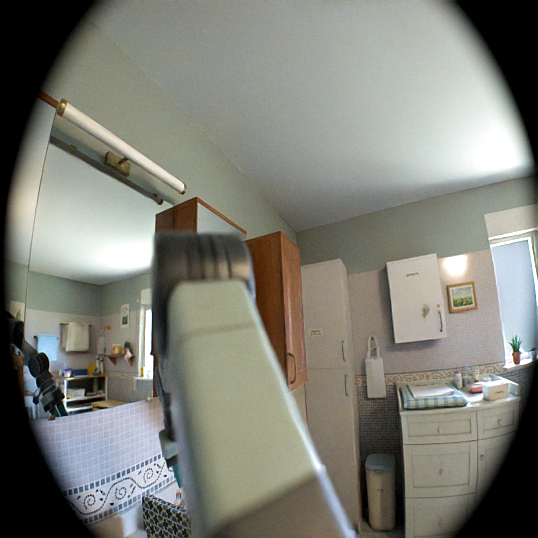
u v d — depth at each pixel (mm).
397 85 1218
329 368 2205
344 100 1310
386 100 1310
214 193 1500
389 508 1875
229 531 100
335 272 2288
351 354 2312
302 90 1243
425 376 2185
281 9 888
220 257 228
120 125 926
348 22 938
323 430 2139
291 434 141
